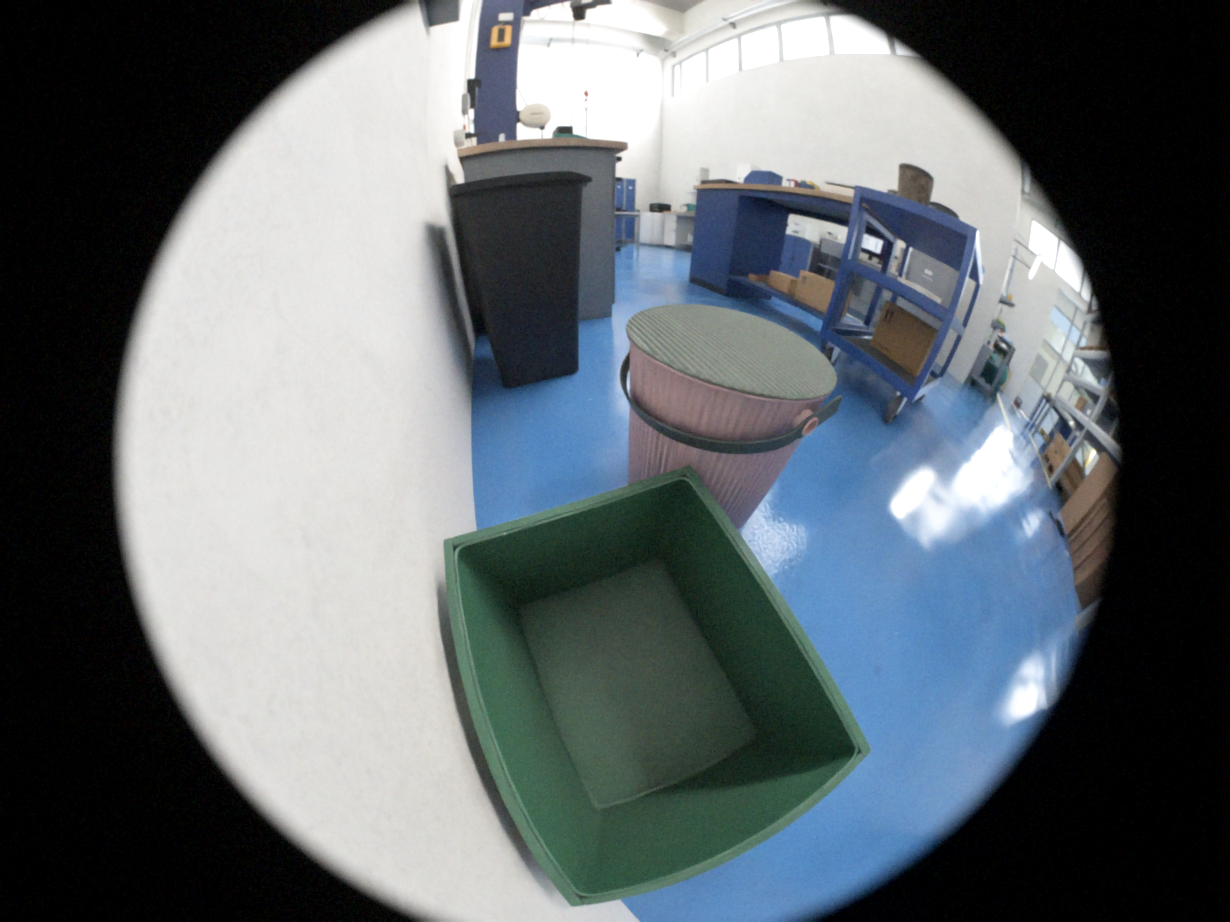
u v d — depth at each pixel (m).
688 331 0.356
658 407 0.346
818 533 0.504
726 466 0.346
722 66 1.486
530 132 3.304
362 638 0.111
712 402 0.289
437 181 0.473
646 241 5.502
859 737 0.106
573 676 0.337
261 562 0.055
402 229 0.284
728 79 1.668
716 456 0.341
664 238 5.346
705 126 2.978
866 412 0.845
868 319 1.247
